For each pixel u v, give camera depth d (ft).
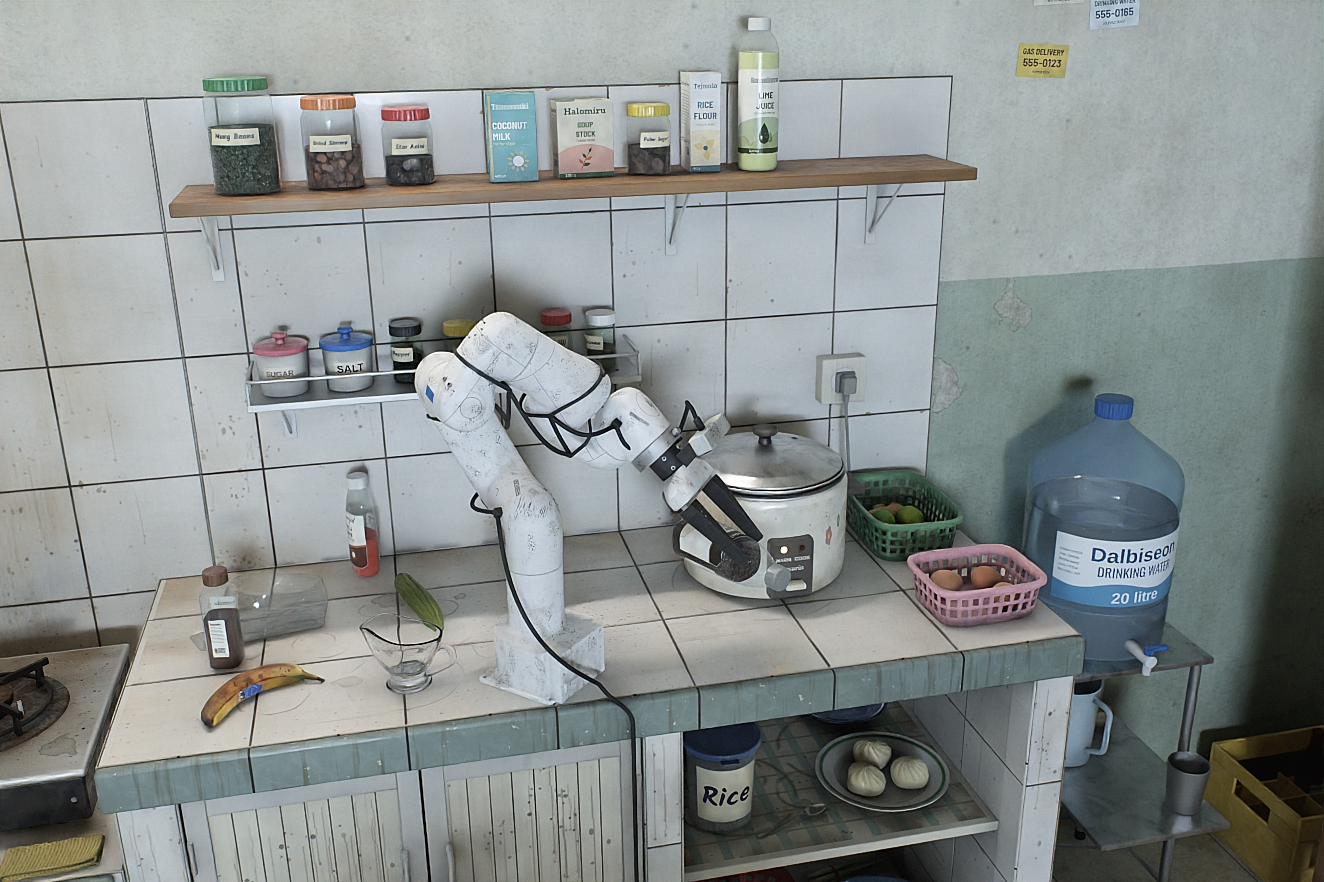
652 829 5.837
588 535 7.220
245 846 5.366
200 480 6.618
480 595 6.507
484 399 5.083
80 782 5.435
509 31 6.249
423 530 7.004
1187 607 8.523
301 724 5.363
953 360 7.461
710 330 7.007
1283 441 8.242
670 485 5.431
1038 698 6.117
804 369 7.223
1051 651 5.955
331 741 5.233
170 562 6.725
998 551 6.515
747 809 6.532
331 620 6.262
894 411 7.458
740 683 5.632
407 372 6.262
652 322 6.910
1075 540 6.959
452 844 5.606
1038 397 7.686
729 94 6.588
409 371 6.261
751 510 6.154
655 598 6.450
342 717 5.411
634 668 5.779
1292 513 8.463
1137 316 7.659
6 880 5.167
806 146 6.780
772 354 7.144
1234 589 8.568
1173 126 7.285
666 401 7.088
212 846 5.327
